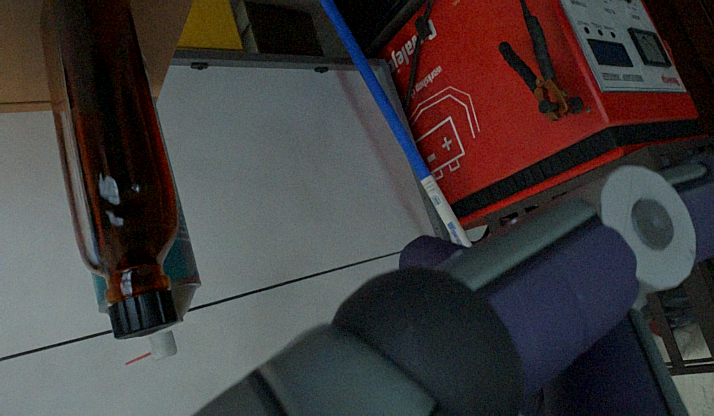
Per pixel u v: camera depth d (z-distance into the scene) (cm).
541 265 5.4
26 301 54.4
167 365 60.2
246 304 68.0
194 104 74.7
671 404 5.5
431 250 10.9
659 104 78.8
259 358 66.5
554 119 67.1
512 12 76.3
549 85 66.8
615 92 70.7
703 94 127.9
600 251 5.7
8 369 51.4
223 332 65.1
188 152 71.4
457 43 86.0
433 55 90.9
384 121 95.3
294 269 72.8
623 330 6.9
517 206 80.6
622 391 5.6
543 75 67.3
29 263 56.0
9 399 50.6
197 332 63.4
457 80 87.1
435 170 94.6
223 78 79.1
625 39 80.0
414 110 97.0
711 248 6.9
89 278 58.8
